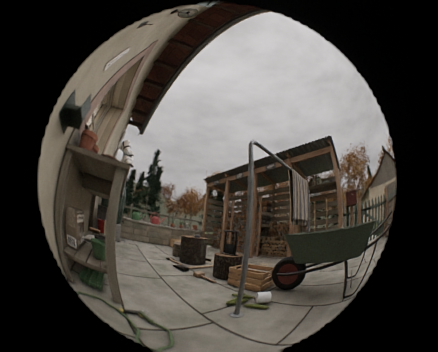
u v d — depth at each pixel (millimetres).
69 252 317
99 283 462
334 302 335
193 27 1239
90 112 584
